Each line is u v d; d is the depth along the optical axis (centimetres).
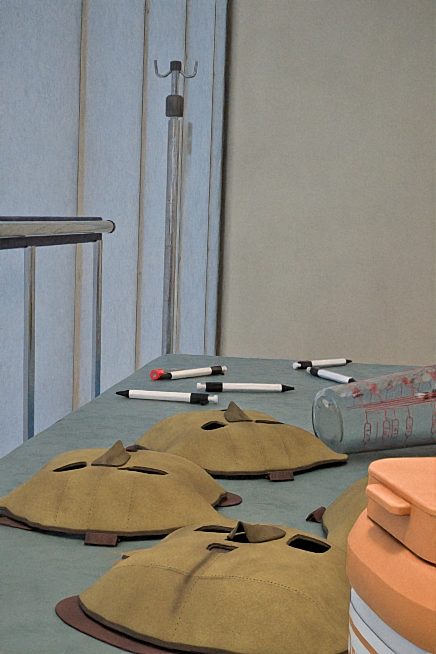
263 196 407.8
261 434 113.6
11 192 176.9
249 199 411.8
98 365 190.4
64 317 211.1
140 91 268.4
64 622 70.4
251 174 410.5
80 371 224.8
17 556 83.6
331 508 93.8
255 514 97.7
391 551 37.2
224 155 417.7
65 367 213.5
